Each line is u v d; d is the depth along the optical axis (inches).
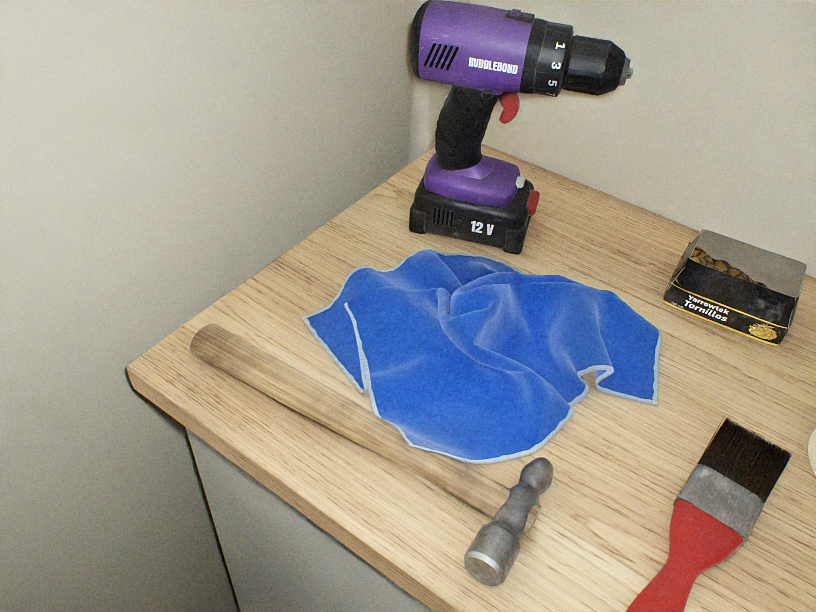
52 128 19.32
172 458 30.98
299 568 26.39
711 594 17.96
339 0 26.71
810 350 24.58
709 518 18.88
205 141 24.23
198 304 27.78
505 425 21.42
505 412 21.68
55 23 18.09
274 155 27.59
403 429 20.48
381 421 20.39
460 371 22.42
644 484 20.25
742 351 24.38
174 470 31.52
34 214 20.03
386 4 29.23
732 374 23.57
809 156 25.34
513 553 17.52
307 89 27.47
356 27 28.27
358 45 28.90
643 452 21.07
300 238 31.63
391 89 32.37
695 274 24.67
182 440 31.00
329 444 20.71
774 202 27.03
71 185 20.61
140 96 21.22
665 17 25.67
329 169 31.11
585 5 27.19
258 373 21.40
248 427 21.00
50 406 23.74
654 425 21.83
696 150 27.74
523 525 18.22
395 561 18.20
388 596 22.41
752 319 24.35
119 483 28.67
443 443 20.67
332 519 19.06
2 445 22.78
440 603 17.80
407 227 28.57
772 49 24.15
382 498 19.49
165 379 22.18
